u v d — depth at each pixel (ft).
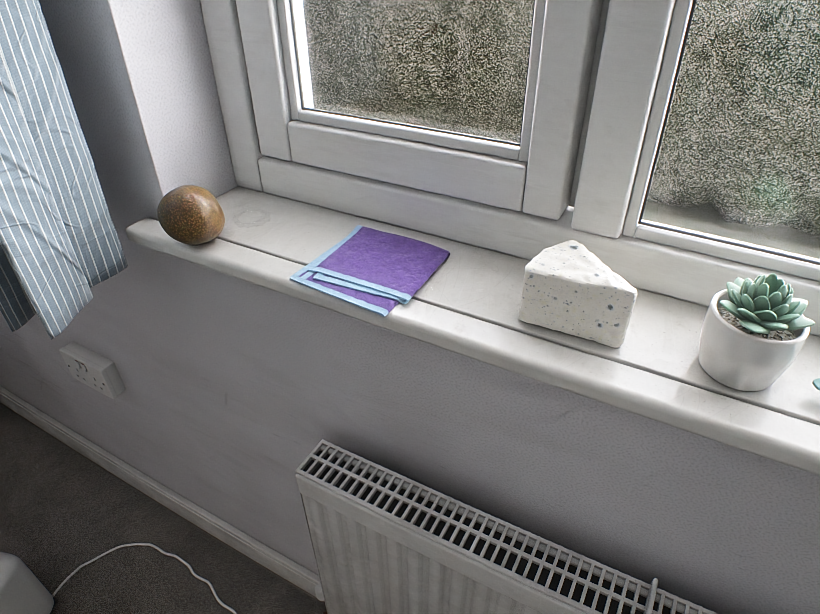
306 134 2.443
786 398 1.599
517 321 1.908
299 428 2.976
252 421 3.202
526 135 2.004
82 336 3.786
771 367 1.523
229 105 2.544
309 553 3.886
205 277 2.634
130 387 3.847
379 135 2.313
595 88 1.754
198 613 4.094
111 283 3.145
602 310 1.734
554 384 1.740
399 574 2.612
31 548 4.499
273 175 2.650
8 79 1.768
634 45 1.628
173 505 4.684
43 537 4.583
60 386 4.628
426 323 1.904
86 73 2.257
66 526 4.671
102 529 4.653
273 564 4.245
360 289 2.036
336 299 2.036
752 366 1.535
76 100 2.389
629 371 1.702
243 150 2.657
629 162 1.821
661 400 1.603
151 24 2.158
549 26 1.731
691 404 1.587
